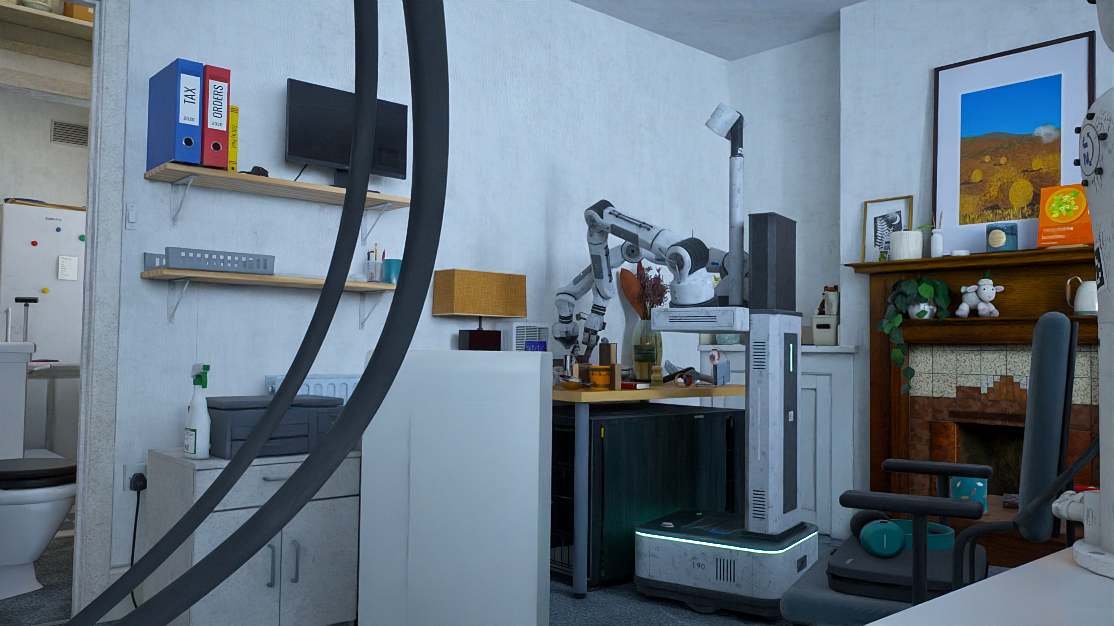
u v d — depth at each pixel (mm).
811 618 1600
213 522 2364
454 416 1791
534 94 4001
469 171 3742
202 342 2969
